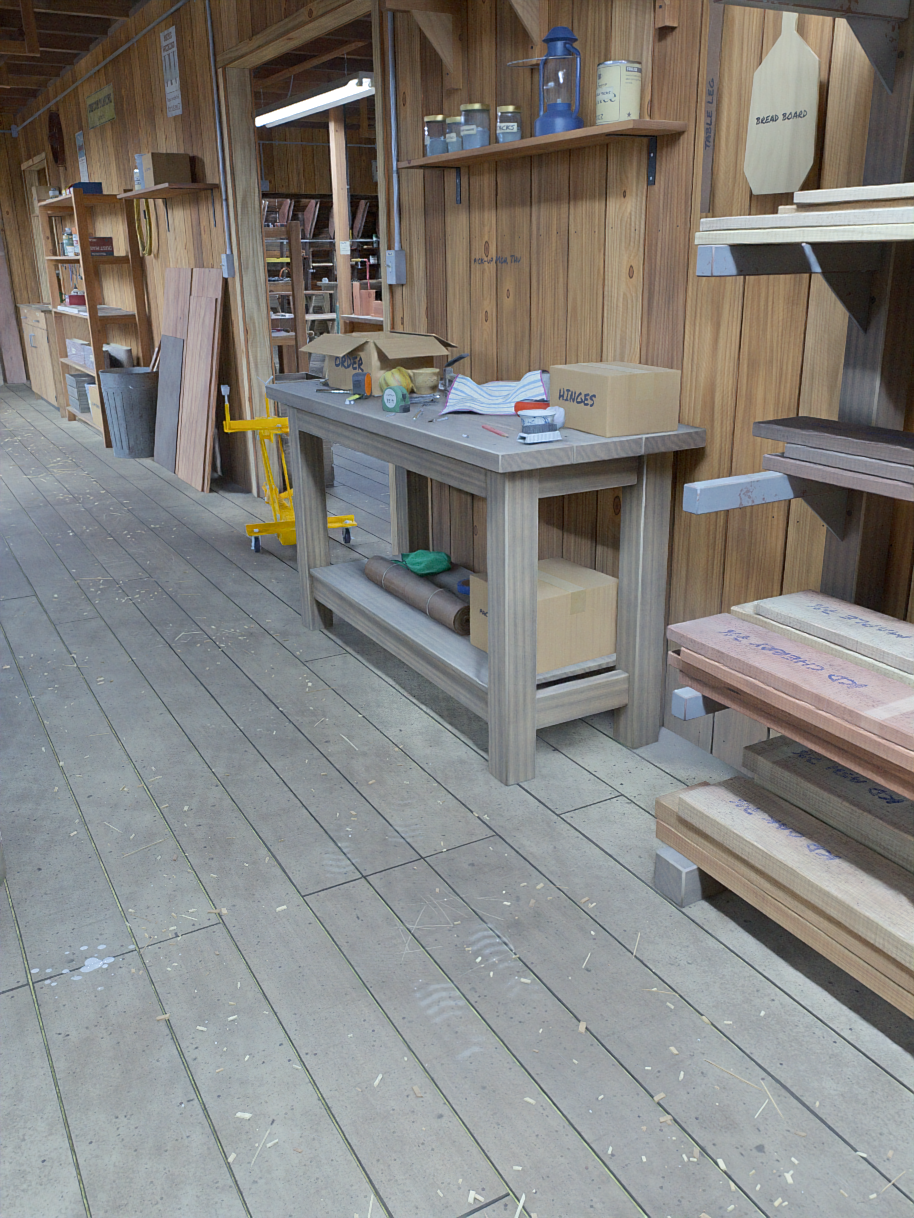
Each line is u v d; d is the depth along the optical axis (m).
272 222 15.771
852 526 2.030
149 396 6.722
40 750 2.778
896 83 1.789
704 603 2.613
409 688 3.133
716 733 2.659
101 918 2.067
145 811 2.463
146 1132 1.561
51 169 9.267
